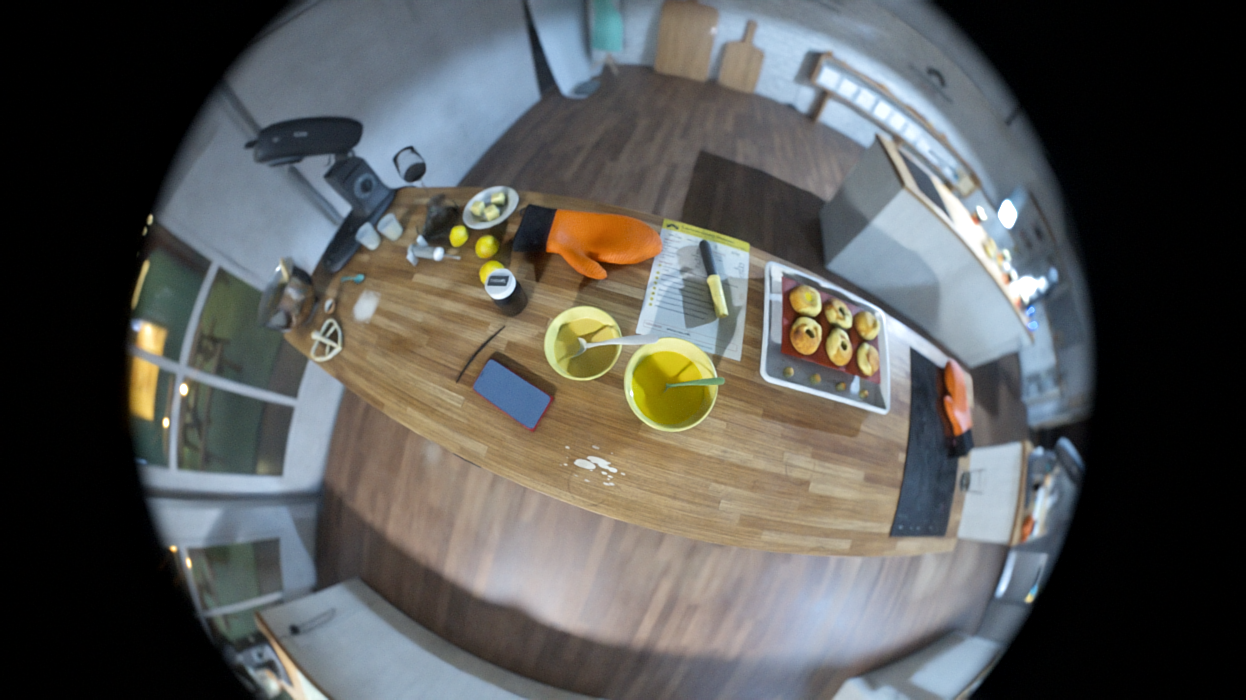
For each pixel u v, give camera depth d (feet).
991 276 2.189
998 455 1.936
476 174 6.231
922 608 2.851
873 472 1.483
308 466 3.821
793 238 5.554
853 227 4.234
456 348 1.760
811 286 1.788
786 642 3.326
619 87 7.526
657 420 1.540
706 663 3.344
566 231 1.863
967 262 2.558
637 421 1.633
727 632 3.535
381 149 3.455
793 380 1.672
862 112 5.905
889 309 5.115
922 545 1.244
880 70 3.581
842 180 6.353
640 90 7.443
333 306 1.833
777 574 3.807
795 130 7.049
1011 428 3.839
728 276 1.865
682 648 3.486
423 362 1.740
